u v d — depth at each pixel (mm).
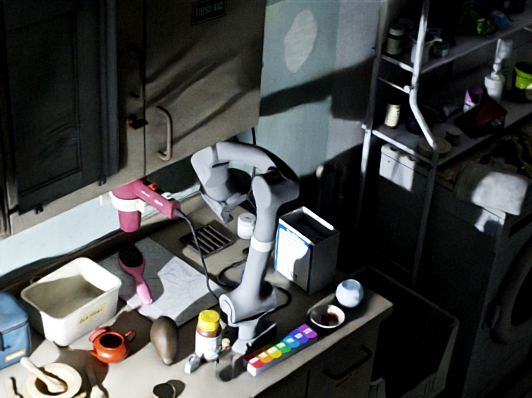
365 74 3018
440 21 2947
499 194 2817
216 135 2051
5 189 1716
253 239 2099
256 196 2010
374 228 3248
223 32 1932
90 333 2294
